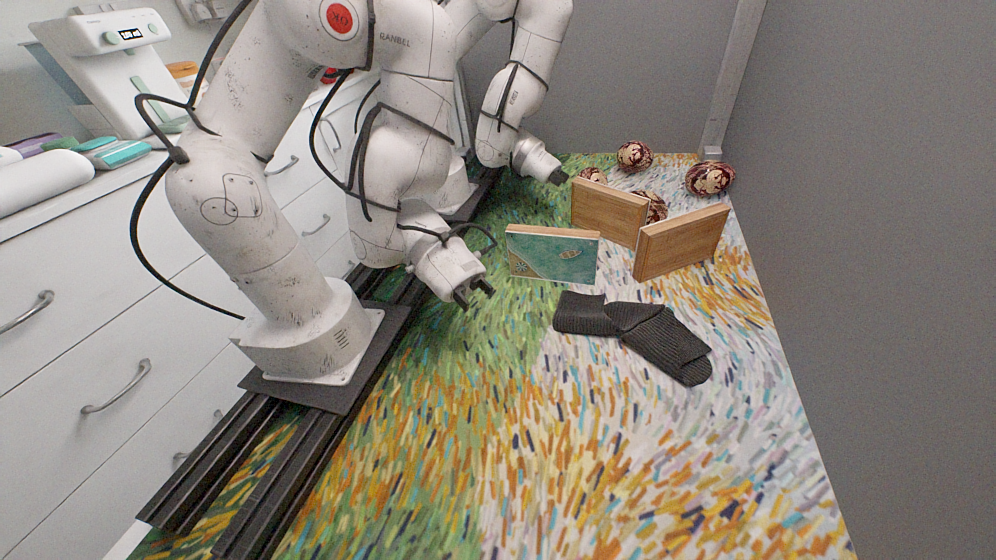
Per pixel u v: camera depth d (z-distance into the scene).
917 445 0.261
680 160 0.881
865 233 0.336
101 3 1.091
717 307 0.524
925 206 0.276
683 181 0.804
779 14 0.590
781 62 0.560
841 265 0.364
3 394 0.687
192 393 0.994
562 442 0.406
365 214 0.380
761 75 0.637
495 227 0.757
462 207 0.747
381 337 0.499
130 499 0.889
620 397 0.438
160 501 0.374
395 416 0.456
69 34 0.819
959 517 0.228
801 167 0.464
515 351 0.509
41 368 0.727
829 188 0.399
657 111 0.859
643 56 0.793
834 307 0.368
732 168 0.699
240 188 0.321
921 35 0.299
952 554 0.230
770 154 0.561
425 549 0.346
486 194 0.844
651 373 0.457
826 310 0.380
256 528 0.343
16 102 0.962
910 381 0.272
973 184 0.242
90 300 0.779
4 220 0.672
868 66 0.359
